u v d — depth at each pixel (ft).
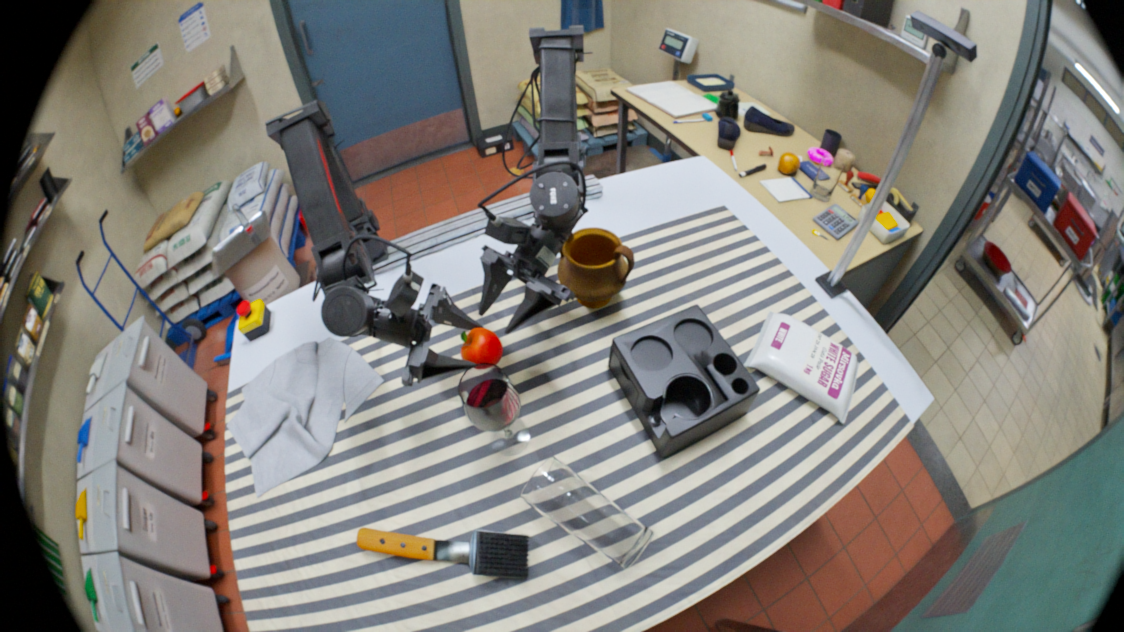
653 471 1.859
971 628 1.245
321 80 6.099
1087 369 4.400
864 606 3.153
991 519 2.540
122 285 3.868
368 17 5.589
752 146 4.113
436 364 1.644
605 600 1.495
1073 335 5.137
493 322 2.406
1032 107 9.944
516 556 1.564
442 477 1.843
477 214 2.881
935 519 3.613
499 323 2.401
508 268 1.887
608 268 2.145
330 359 2.247
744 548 1.600
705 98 4.853
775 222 2.953
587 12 7.103
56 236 1.627
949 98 2.367
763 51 4.488
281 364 2.216
